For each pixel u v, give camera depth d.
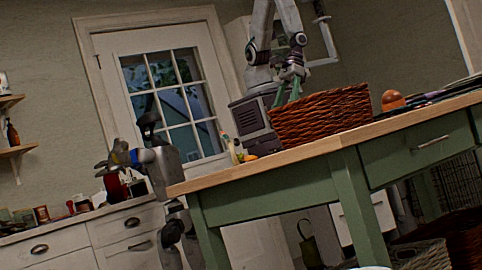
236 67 5.348
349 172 1.790
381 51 5.870
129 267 3.725
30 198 4.053
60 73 4.379
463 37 4.173
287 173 1.965
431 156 2.031
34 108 4.207
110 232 3.704
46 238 3.455
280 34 5.570
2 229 3.496
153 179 3.647
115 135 4.519
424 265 2.187
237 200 2.146
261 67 2.405
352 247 4.746
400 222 4.890
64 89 4.371
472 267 2.406
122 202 3.759
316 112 1.834
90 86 4.486
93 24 4.606
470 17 4.286
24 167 4.075
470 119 2.246
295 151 1.856
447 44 5.394
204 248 2.300
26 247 3.376
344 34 6.126
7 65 4.157
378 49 5.889
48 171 4.168
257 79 2.402
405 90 5.766
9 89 3.939
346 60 6.164
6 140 4.042
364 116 1.954
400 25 5.682
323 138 1.777
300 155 1.845
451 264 2.463
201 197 2.276
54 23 4.435
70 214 3.825
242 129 2.408
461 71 5.348
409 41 5.647
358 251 1.810
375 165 1.854
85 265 3.556
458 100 2.139
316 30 6.075
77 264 3.528
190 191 2.231
